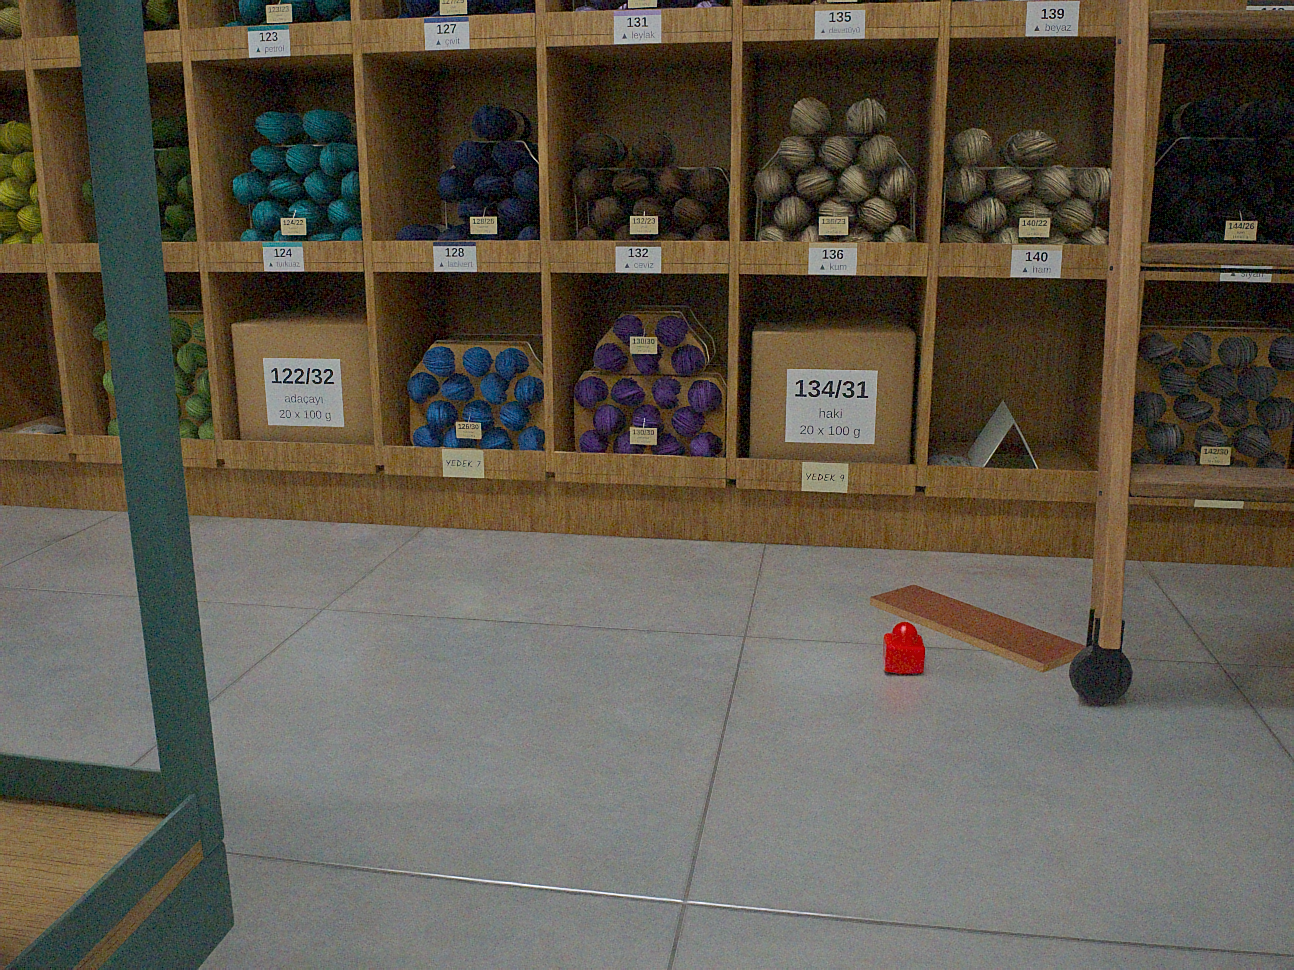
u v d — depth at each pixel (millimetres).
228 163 2000
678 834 1054
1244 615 1578
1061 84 1960
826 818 1079
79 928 568
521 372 1993
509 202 1900
